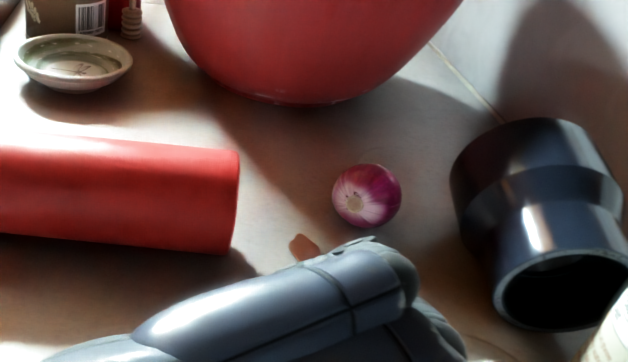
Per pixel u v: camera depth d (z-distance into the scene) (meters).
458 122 0.497
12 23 0.591
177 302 0.298
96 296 0.297
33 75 0.450
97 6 0.531
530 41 0.477
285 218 0.365
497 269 0.288
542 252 0.268
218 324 0.127
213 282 0.312
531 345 0.296
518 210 0.291
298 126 0.466
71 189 0.290
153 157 0.294
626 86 0.377
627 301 0.240
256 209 0.370
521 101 0.482
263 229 0.354
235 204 0.288
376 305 0.131
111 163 0.292
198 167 0.292
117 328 0.281
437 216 0.381
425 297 0.318
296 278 0.134
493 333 0.300
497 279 0.286
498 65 0.519
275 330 0.127
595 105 0.402
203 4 0.424
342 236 0.355
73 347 0.133
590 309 0.294
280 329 0.127
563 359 0.290
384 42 0.414
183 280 0.312
